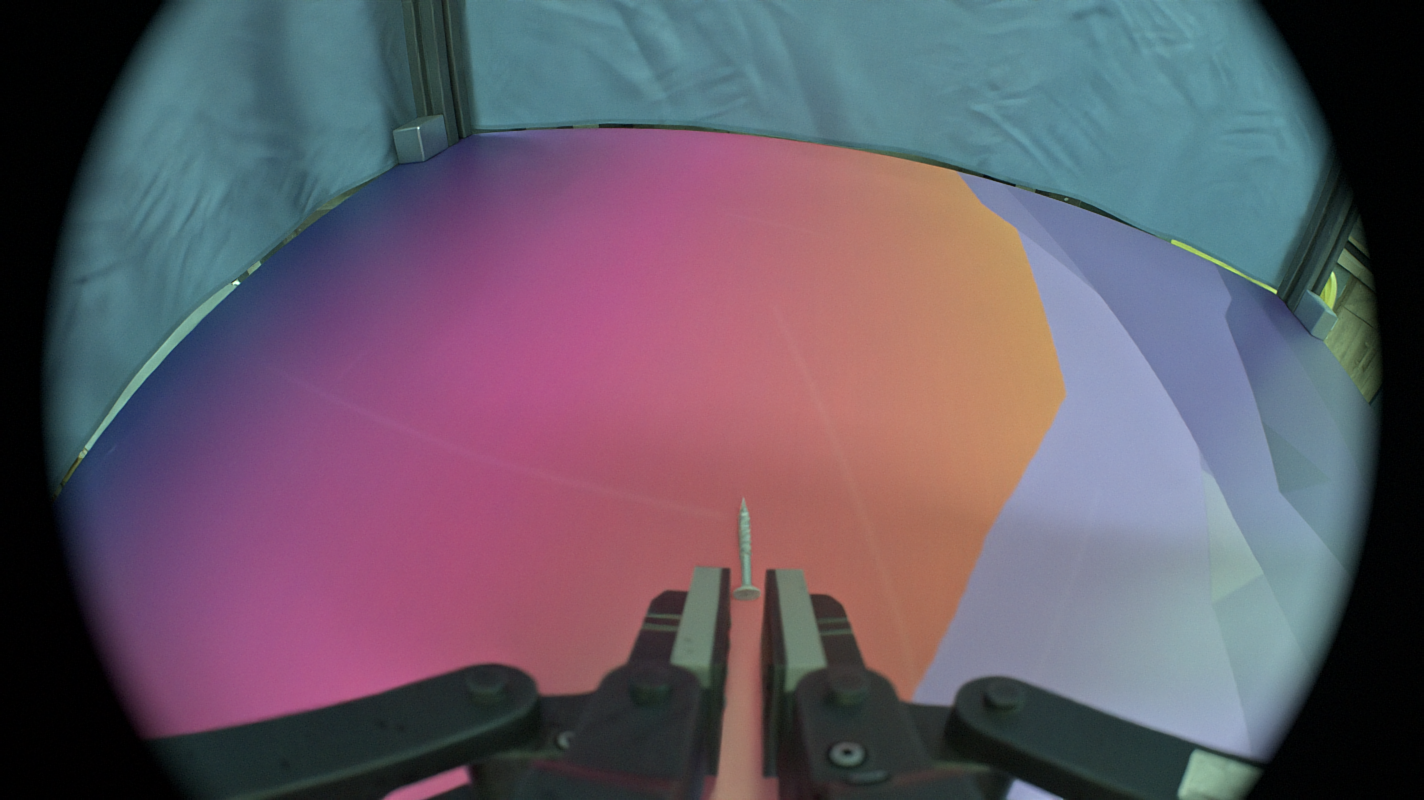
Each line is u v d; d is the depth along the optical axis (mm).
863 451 163
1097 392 186
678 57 385
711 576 89
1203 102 252
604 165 347
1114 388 188
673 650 70
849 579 130
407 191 336
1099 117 323
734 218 281
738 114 405
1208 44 214
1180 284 282
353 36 285
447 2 333
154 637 84
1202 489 144
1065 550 132
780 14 335
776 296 225
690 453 161
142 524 113
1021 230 304
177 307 213
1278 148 237
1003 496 149
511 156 376
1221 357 215
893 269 248
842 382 186
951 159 394
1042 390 186
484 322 209
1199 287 285
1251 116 236
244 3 172
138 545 106
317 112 296
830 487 153
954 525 142
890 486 153
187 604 98
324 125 309
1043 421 173
